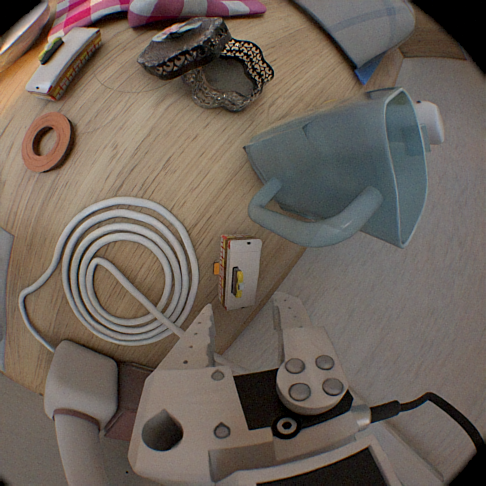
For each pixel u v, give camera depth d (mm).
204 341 83
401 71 180
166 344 193
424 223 118
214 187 155
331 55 133
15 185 84
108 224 130
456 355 54
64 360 117
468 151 69
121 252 144
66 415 86
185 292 172
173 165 136
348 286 162
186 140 132
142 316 171
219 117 133
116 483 103
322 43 122
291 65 129
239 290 153
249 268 163
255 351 204
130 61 85
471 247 69
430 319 87
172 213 150
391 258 137
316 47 123
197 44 62
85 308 145
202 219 161
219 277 183
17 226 96
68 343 137
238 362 211
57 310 133
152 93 106
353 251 174
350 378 116
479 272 57
